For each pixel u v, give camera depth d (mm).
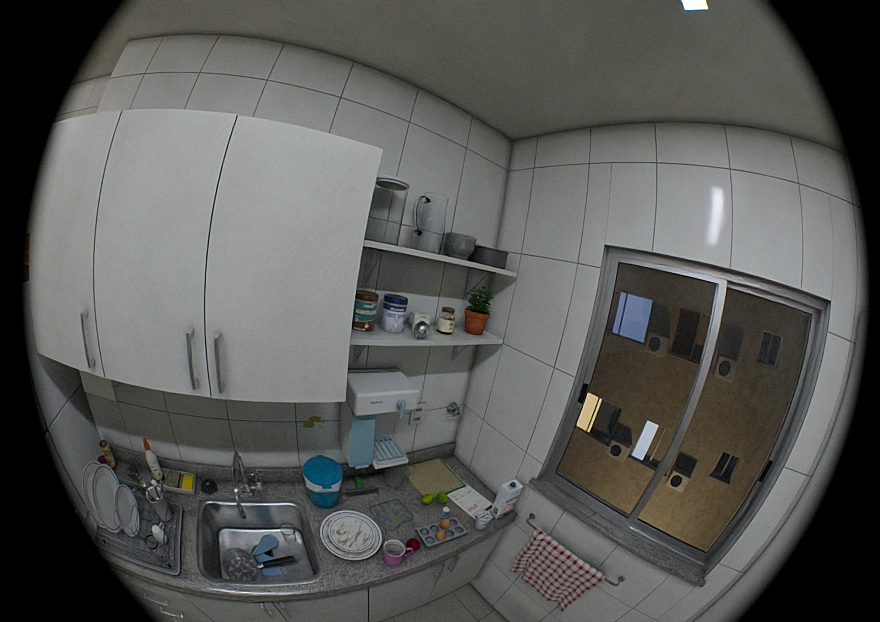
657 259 741
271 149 472
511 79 776
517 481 1030
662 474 593
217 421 711
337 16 506
